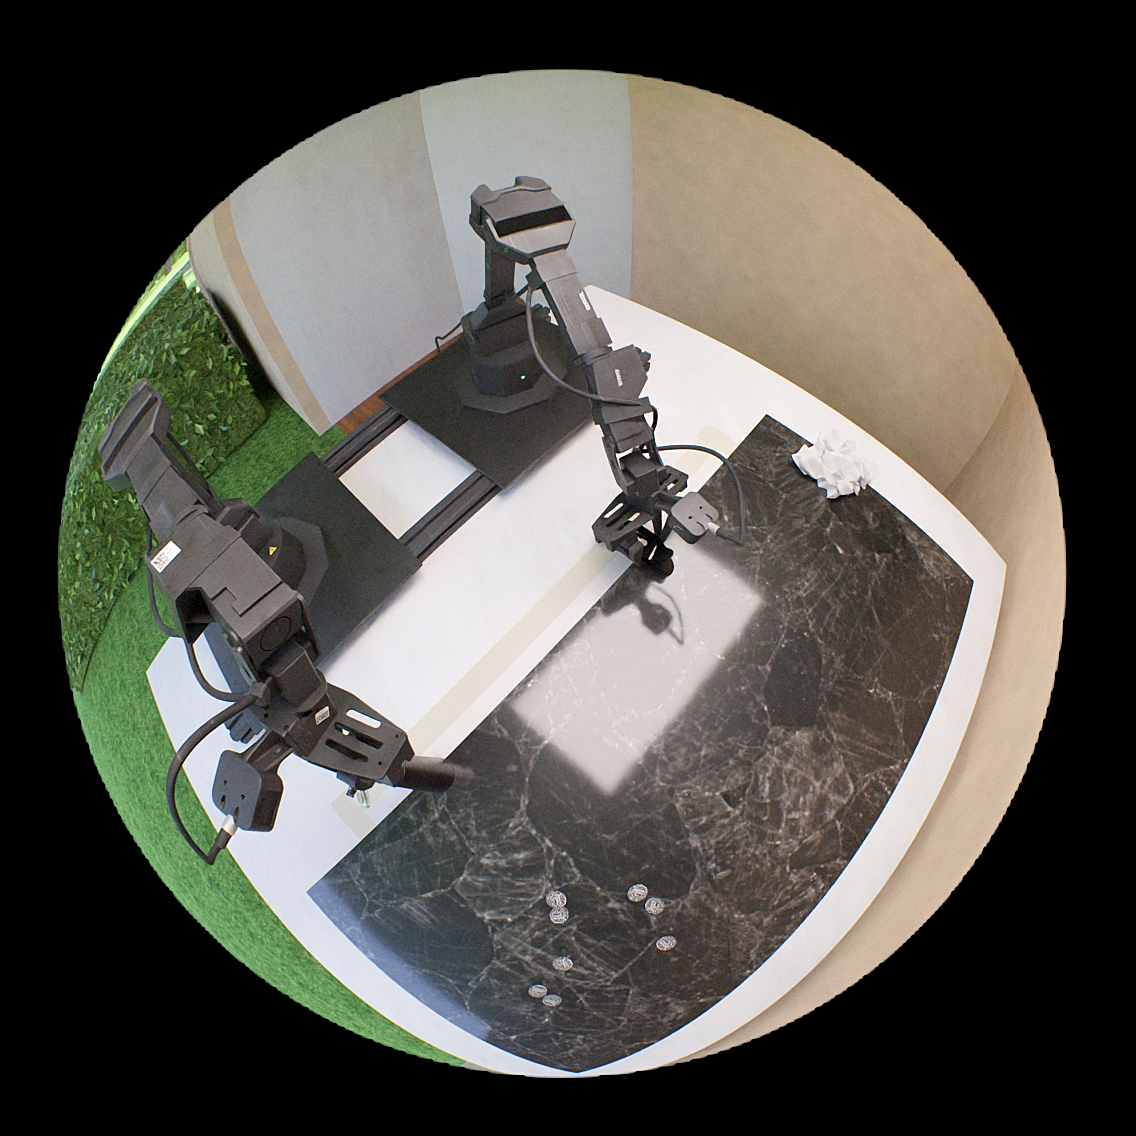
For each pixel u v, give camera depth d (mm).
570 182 1555
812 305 1478
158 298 2780
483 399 804
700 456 788
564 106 1115
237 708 214
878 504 725
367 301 1745
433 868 523
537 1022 401
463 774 581
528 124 1222
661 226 1667
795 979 389
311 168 964
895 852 465
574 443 814
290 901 486
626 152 1383
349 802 566
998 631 621
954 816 424
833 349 1564
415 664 655
